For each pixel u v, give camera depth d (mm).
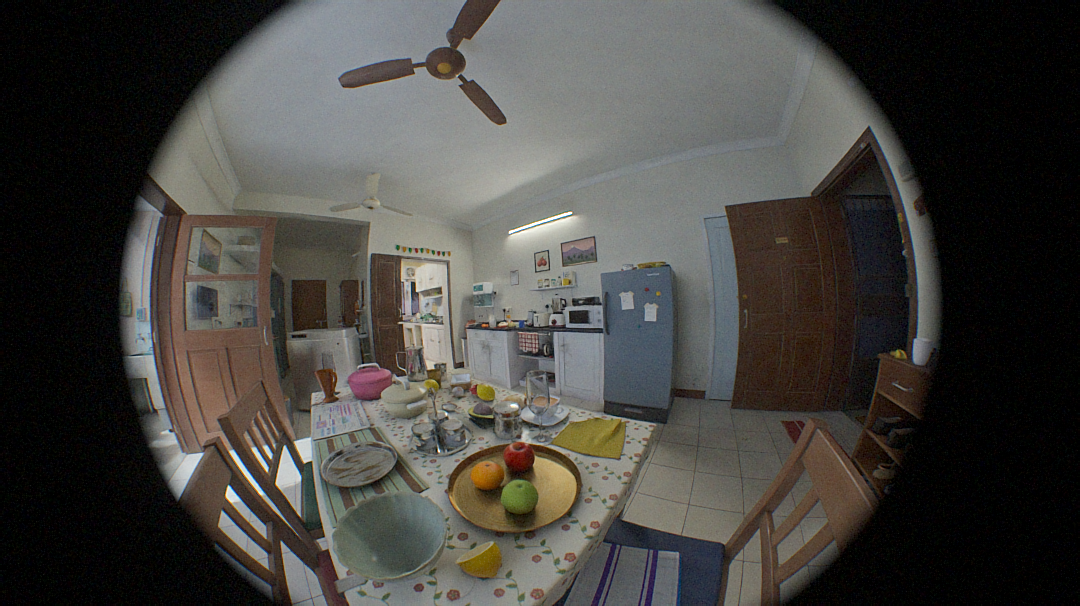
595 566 296
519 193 2945
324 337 1832
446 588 129
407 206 2939
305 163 1381
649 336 1644
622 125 1522
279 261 3074
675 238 2019
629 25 553
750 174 1405
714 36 447
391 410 625
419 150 1745
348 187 2068
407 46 638
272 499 246
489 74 990
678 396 2028
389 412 638
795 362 1143
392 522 203
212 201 795
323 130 1089
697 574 196
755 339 1408
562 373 2465
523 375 2989
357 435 491
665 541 327
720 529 489
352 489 283
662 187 2032
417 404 644
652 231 2169
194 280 612
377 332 2703
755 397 1366
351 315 3201
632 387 1731
